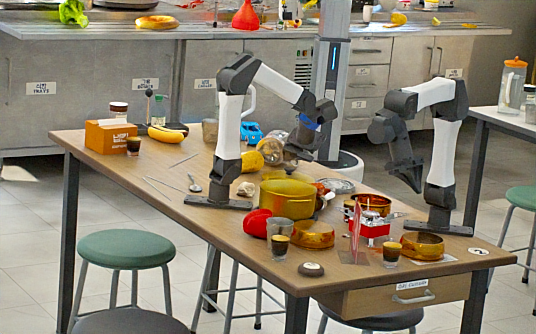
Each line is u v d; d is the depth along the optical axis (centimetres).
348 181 375.0
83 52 604.2
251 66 331.4
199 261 512.8
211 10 644.6
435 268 307.3
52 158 652.4
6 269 484.0
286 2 590.8
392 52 712.0
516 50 845.1
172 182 362.1
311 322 457.5
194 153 398.3
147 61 628.3
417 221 342.0
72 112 610.2
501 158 745.7
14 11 576.7
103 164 374.8
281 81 340.3
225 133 336.1
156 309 456.4
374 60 706.1
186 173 373.3
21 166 631.7
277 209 327.4
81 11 579.9
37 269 486.9
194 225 325.2
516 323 476.4
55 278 478.8
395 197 638.1
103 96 619.9
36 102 597.9
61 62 599.2
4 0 590.9
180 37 592.6
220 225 325.3
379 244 321.6
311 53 681.8
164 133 406.9
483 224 604.2
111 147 386.9
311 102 345.7
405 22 690.9
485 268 317.6
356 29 660.4
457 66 744.0
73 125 612.6
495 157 746.9
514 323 476.2
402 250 312.8
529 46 851.0
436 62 733.5
